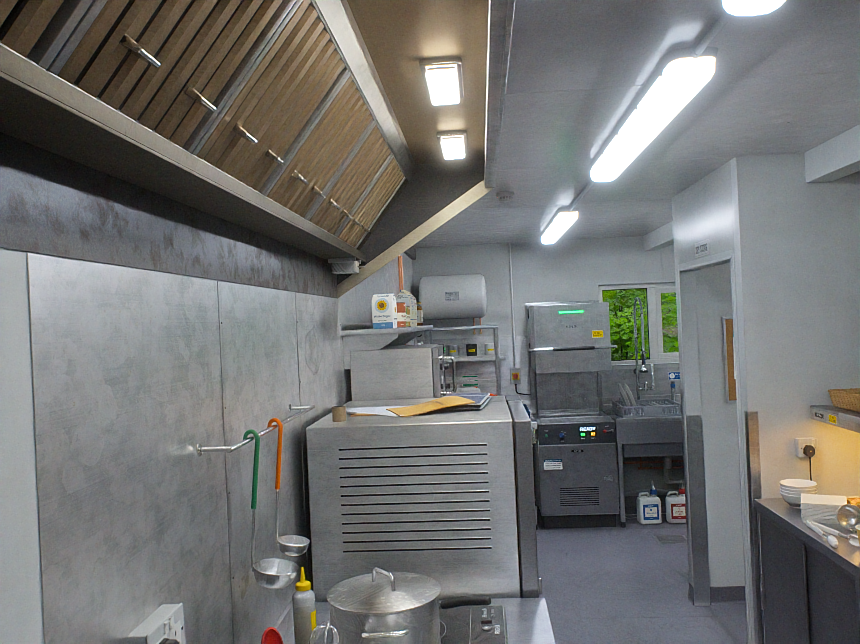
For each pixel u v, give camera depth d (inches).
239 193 60.49
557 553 223.06
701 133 118.00
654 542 229.42
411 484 95.50
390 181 116.47
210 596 64.24
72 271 44.76
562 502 247.18
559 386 269.71
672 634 163.52
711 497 179.96
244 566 73.42
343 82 70.91
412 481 95.50
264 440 81.95
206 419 65.19
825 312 136.21
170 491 57.13
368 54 73.56
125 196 51.90
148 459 53.67
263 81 56.52
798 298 136.53
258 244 82.93
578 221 221.25
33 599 39.70
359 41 67.86
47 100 33.71
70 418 43.82
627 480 272.42
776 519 126.28
